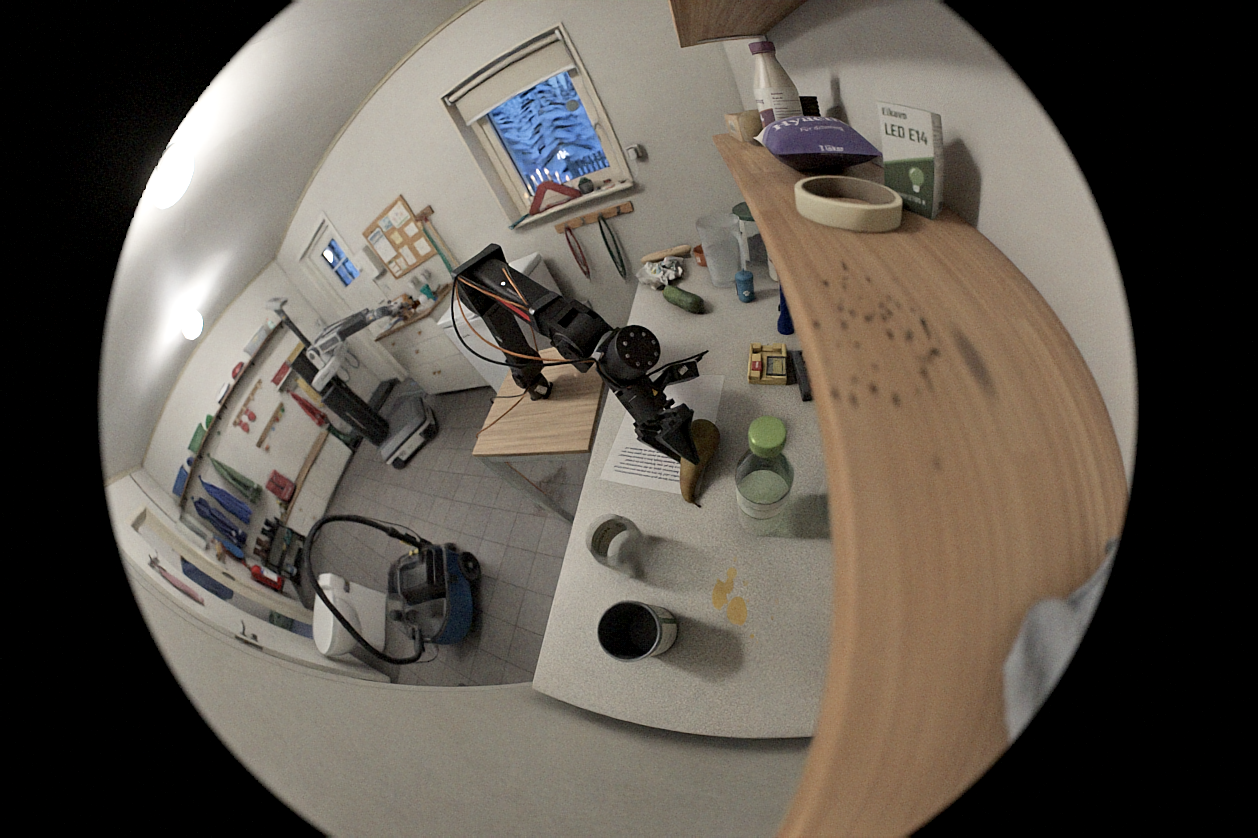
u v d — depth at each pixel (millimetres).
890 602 53
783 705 237
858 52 122
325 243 1962
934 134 83
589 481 559
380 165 1316
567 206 1501
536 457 757
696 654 325
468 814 58
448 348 2160
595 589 431
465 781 96
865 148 178
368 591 1444
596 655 363
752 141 394
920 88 81
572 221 1627
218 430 1412
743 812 82
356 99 803
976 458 59
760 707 247
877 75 126
